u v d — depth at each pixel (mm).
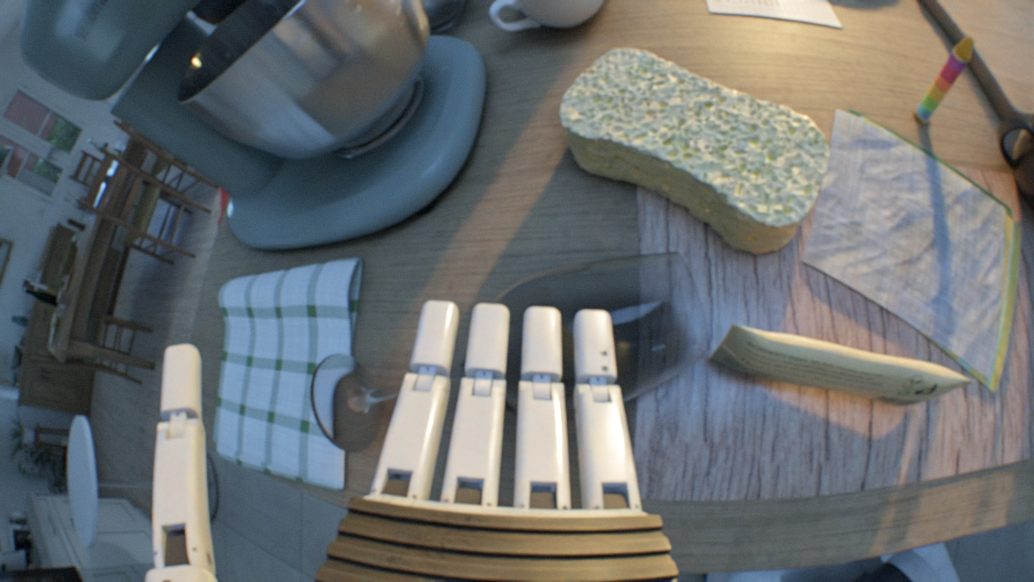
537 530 77
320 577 59
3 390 1551
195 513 71
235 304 353
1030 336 124
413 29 231
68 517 1071
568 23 316
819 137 190
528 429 117
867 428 173
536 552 71
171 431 89
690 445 212
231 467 1508
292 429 300
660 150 220
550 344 143
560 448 112
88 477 845
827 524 166
